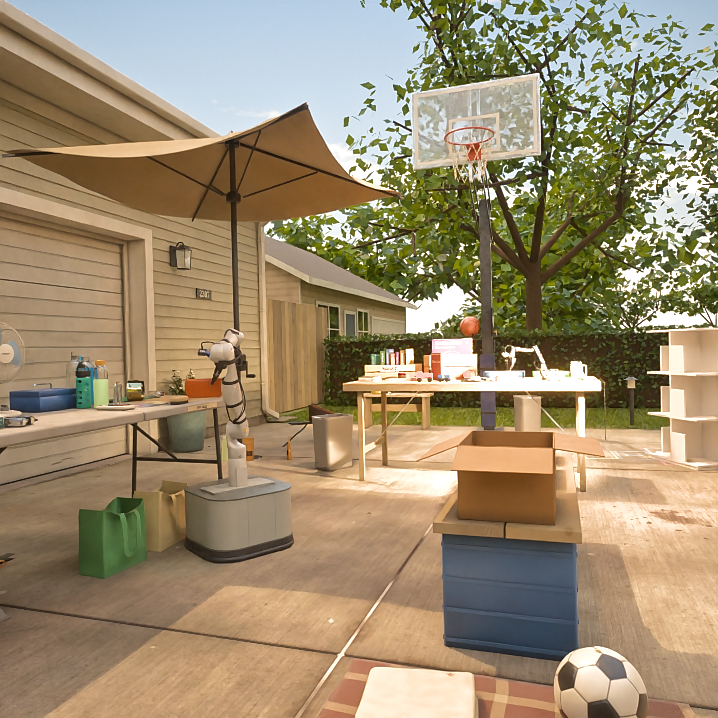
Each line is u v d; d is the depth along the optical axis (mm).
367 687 1581
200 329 6908
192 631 2144
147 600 2422
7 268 4748
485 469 1795
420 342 10248
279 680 1809
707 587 2421
